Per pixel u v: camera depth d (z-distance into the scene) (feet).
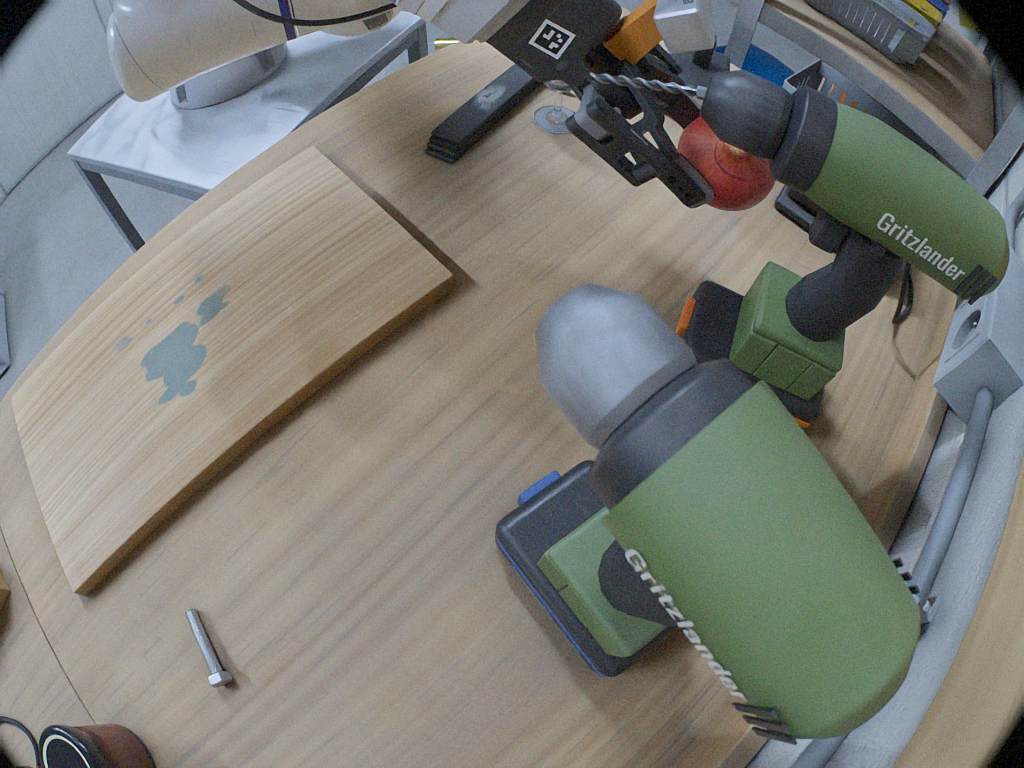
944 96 1.741
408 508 1.211
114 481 1.143
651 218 1.544
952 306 1.342
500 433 1.282
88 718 0.938
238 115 2.024
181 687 1.015
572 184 1.586
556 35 0.828
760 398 0.435
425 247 1.481
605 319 0.489
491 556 1.175
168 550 1.144
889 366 1.382
